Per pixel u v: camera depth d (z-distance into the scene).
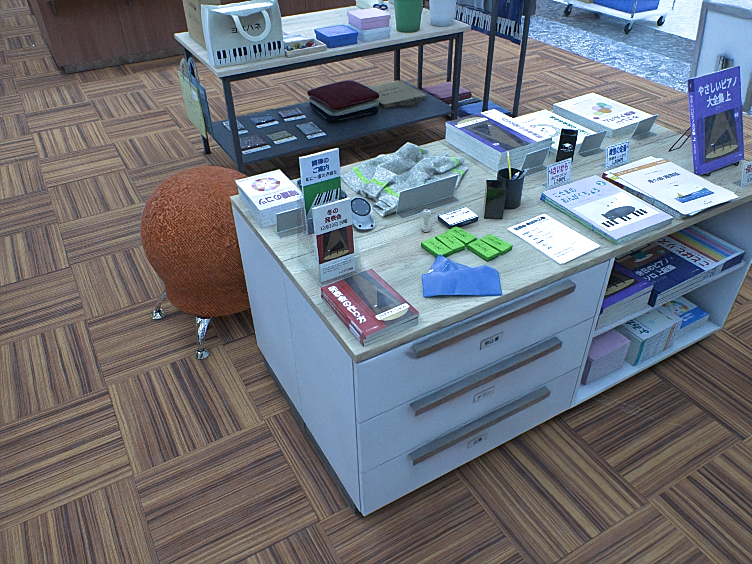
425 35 3.336
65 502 1.878
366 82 4.825
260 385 2.254
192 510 1.849
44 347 2.437
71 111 4.438
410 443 1.657
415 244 1.689
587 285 1.680
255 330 2.262
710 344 2.389
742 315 2.523
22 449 2.040
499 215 1.778
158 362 2.359
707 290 2.338
